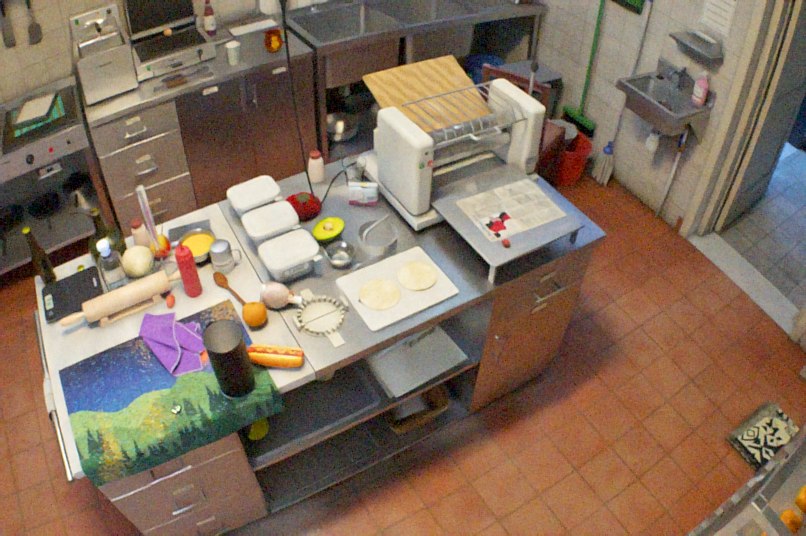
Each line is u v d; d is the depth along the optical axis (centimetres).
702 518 206.1
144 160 276.6
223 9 306.6
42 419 230.8
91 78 243.1
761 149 300.4
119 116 251.4
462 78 208.2
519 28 386.4
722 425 237.7
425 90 201.7
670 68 287.9
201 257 175.9
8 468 210.5
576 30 340.7
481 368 211.1
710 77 267.5
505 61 392.7
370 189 196.2
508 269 181.4
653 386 254.5
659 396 250.5
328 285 175.2
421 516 212.8
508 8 341.7
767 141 300.4
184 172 295.2
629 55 312.0
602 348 270.2
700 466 223.7
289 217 182.5
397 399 196.0
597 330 277.8
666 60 289.4
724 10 240.1
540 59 381.8
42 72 266.1
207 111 279.9
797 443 115.1
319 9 331.2
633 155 342.4
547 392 253.2
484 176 199.9
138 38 288.8
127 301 161.5
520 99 190.9
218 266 174.8
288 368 154.2
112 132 256.4
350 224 194.0
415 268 178.3
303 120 316.0
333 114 364.1
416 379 200.3
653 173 333.0
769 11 221.7
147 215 159.1
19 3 232.6
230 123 292.1
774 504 96.5
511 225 182.6
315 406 190.8
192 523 177.4
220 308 167.6
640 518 208.9
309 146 329.9
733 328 278.5
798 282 303.8
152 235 164.5
